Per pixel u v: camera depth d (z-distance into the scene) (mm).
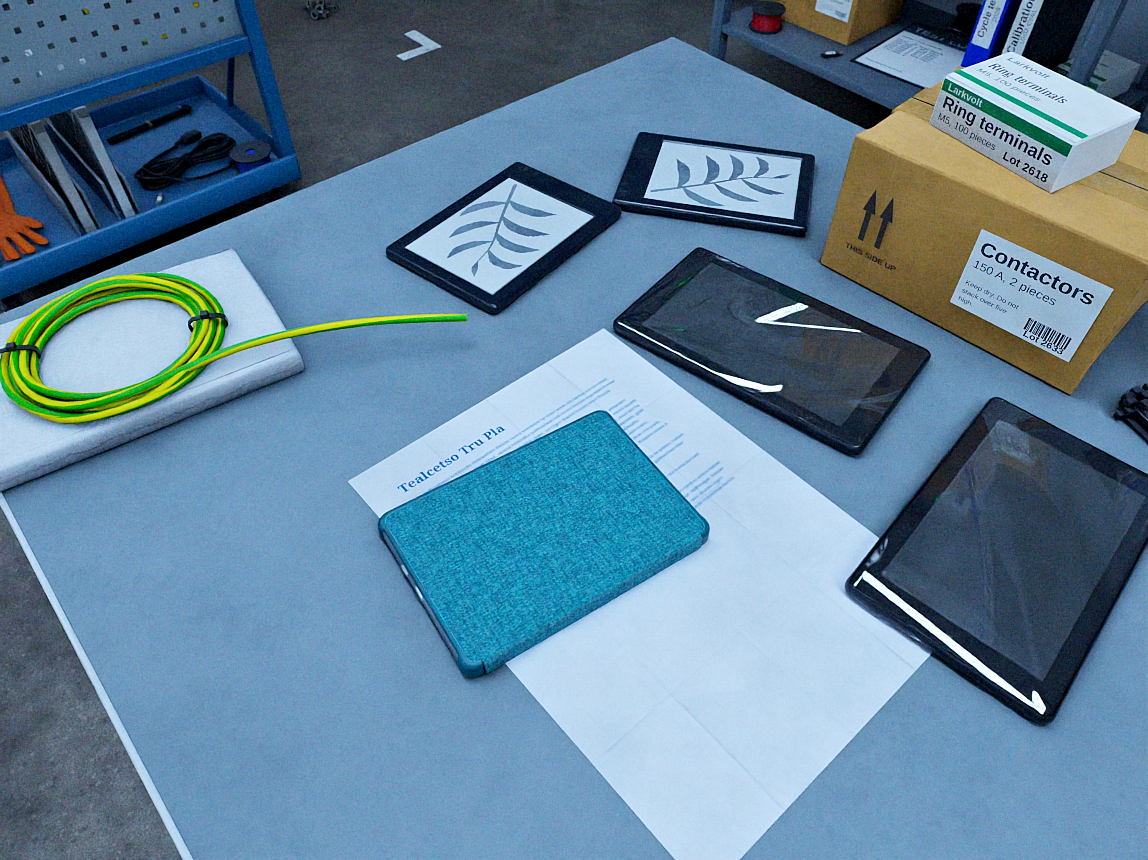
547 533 470
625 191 700
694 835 379
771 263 652
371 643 440
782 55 2159
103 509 496
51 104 1501
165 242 1939
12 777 1149
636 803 388
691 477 513
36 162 1825
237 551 477
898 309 617
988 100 533
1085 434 538
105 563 471
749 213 680
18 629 1295
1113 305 506
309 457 522
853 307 619
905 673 431
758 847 376
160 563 472
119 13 1508
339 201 704
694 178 715
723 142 751
